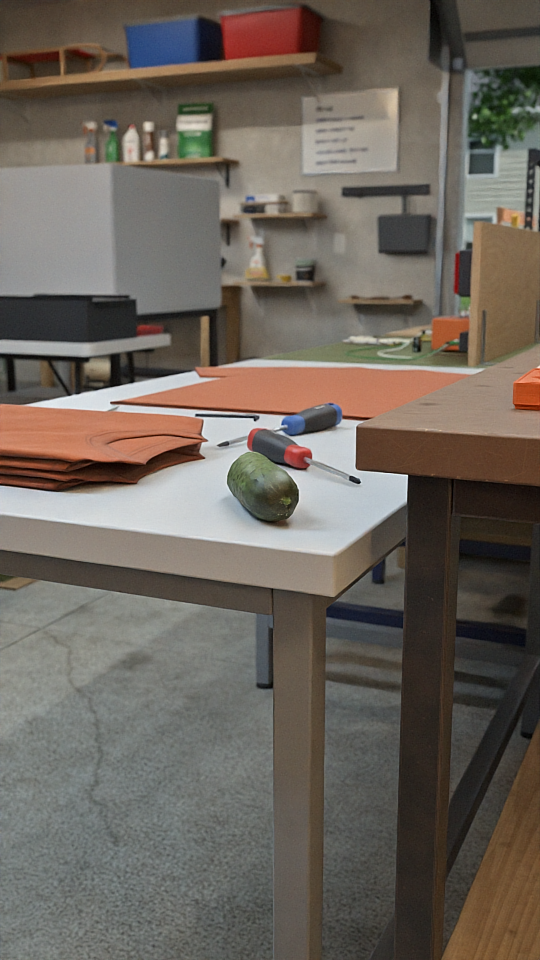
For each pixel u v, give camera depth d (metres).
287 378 1.910
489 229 2.192
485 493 0.749
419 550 0.779
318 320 6.192
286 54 5.578
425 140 5.714
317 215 5.888
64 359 3.699
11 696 2.397
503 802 1.924
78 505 0.917
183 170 6.371
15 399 5.218
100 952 1.503
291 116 6.011
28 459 0.985
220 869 1.710
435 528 0.770
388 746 2.148
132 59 5.966
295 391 1.712
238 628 2.846
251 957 1.492
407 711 0.810
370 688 2.442
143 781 2.002
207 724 2.251
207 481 1.019
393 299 5.837
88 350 3.591
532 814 1.104
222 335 6.484
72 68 6.557
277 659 0.840
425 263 5.850
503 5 5.118
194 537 0.813
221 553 0.805
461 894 1.642
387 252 5.877
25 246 4.508
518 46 5.300
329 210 6.027
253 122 6.117
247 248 6.294
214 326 5.245
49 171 4.378
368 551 0.838
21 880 1.679
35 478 0.990
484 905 0.947
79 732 2.212
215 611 2.986
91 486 0.996
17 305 3.680
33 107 6.736
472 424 0.745
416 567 0.783
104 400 1.632
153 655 2.649
